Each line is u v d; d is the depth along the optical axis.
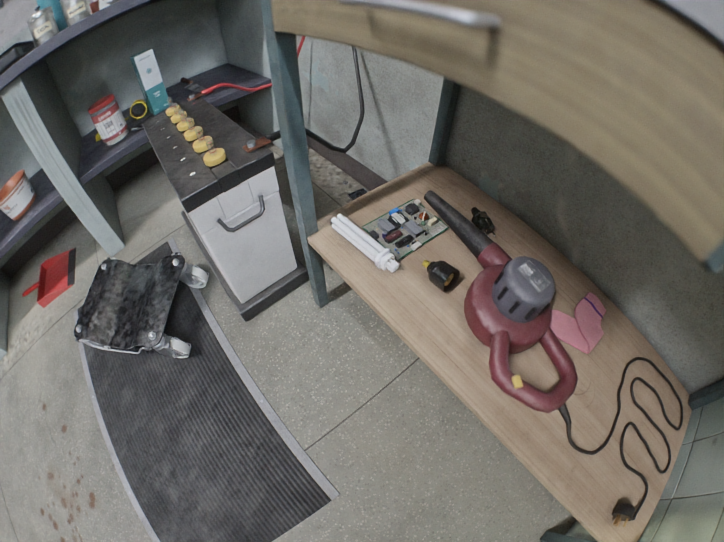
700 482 0.250
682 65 0.054
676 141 0.079
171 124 0.635
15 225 0.603
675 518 0.249
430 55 0.166
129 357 0.763
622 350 0.480
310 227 0.592
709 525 0.159
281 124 0.401
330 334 0.826
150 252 0.970
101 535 0.470
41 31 0.286
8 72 0.256
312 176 1.167
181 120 0.631
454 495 0.610
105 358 0.755
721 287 0.291
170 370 0.753
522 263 0.421
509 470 0.633
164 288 0.749
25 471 0.499
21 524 0.382
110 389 0.705
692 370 0.399
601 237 0.503
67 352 0.752
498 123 0.556
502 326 0.439
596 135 0.117
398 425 0.704
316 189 1.125
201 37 0.957
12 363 0.695
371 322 0.846
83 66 0.666
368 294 0.542
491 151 0.618
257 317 0.848
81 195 0.719
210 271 0.928
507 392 0.395
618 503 0.327
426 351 0.489
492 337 0.445
